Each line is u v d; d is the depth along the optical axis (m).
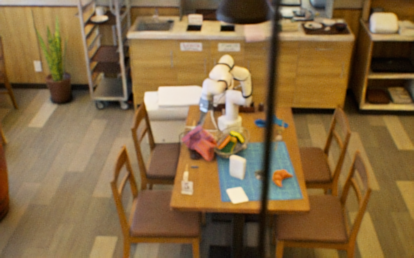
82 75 5.523
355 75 5.219
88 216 3.739
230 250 3.397
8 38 5.345
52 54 5.018
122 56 4.835
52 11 5.166
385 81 5.348
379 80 5.346
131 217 3.109
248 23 2.610
